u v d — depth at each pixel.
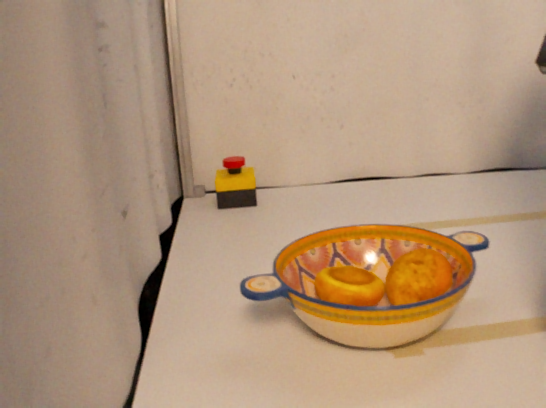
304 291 0.660
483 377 0.527
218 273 0.789
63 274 0.425
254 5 1.029
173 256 0.853
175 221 1.506
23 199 0.364
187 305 0.708
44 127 0.395
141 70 0.846
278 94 1.081
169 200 1.057
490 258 0.773
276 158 1.123
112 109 0.650
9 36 0.340
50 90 0.400
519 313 0.630
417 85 1.096
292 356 0.591
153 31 0.967
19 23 0.353
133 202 0.735
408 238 0.695
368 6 1.051
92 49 0.508
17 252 0.352
